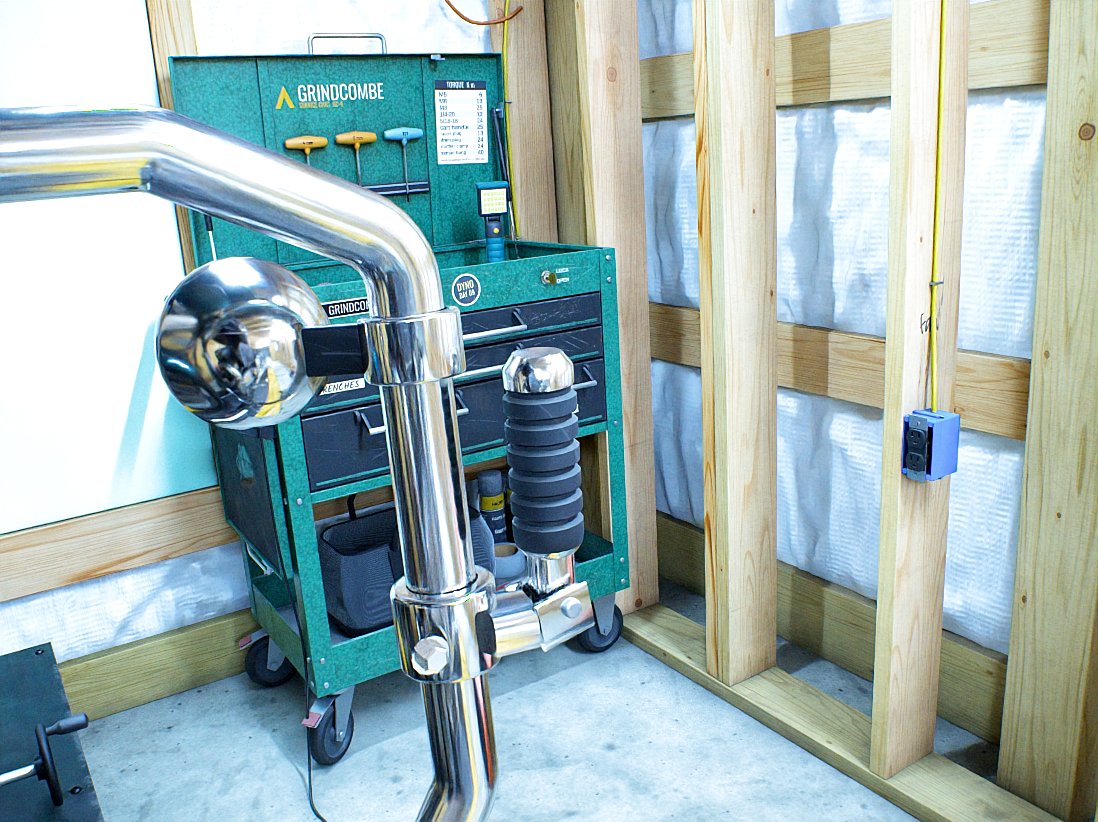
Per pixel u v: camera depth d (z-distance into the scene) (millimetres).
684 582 2575
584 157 2091
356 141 2107
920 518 1594
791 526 2206
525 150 2390
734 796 1740
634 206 2152
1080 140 1336
